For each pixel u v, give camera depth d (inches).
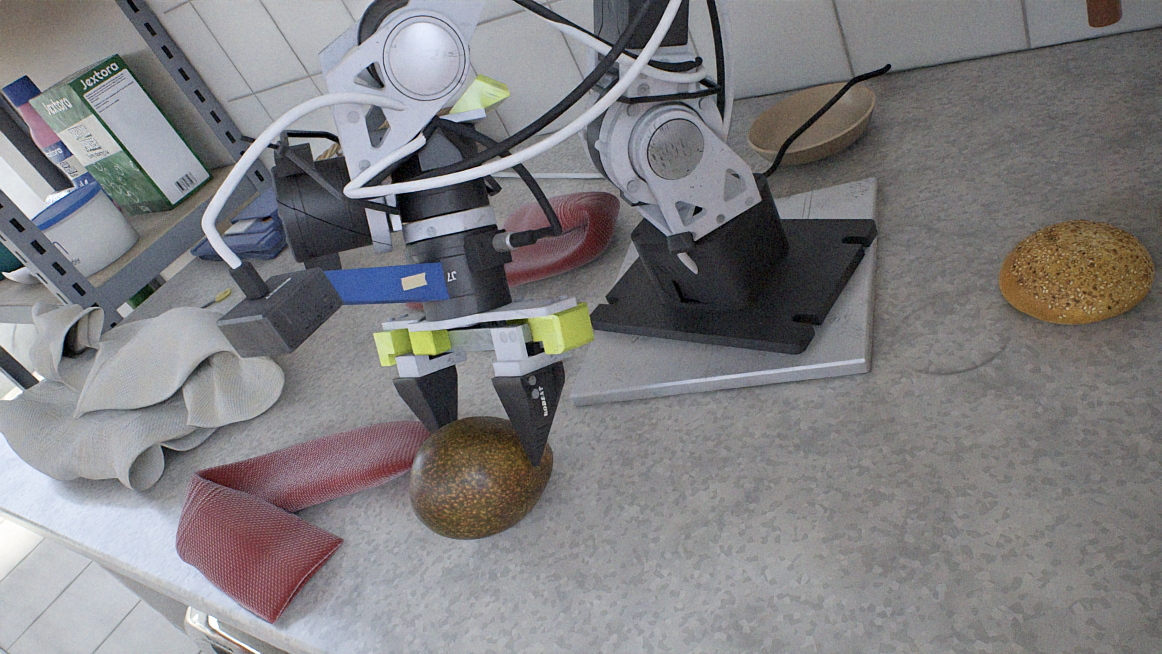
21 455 33.62
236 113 52.29
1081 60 25.52
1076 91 24.39
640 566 17.96
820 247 22.51
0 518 120.51
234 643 37.15
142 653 82.12
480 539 20.75
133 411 33.23
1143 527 14.00
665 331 22.74
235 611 22.74
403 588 20.59
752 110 32.74
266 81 48.47
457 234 18.91
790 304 21.21
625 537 18.77
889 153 26.16
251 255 44.88
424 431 24.16
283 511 24.10
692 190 20.33
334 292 16.18
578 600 17.98
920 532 15.72
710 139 19.88
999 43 27.60
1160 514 14.04
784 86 32.56
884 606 14.91
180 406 32.93
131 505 29.89
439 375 21.37
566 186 34.81
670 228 20.88
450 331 20.09
